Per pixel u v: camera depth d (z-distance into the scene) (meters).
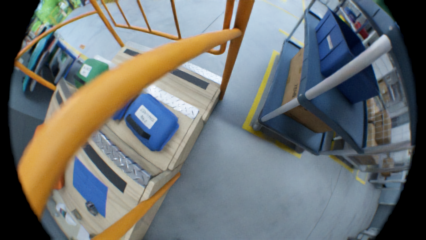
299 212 0.706
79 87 0.459
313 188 0.761
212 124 0.871
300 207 0.719
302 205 0.723
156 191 0.375
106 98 0.054
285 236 0.639
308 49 0.354
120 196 0.283
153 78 0.088
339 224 0.587
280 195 0.755
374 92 0.195
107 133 0.424
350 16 0.910
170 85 0.745
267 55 1.045
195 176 0.781
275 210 0.722
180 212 0.705
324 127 0.537
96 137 0.322
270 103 0.686
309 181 0.780
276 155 0.833
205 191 0.757
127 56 0.796
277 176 0.794
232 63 0.478
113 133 0.479
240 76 0.971
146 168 0.394
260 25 1.161
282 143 0.855
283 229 0.665
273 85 0.688
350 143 0.297
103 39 1.071
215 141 0.844
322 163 0.819
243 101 0.921
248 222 0.697
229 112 0.896
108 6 1.351
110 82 0.057
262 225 0.687
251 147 0.843
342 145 0.864
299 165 0.816
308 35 0.380
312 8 1.590
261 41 1.088
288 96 0.624
